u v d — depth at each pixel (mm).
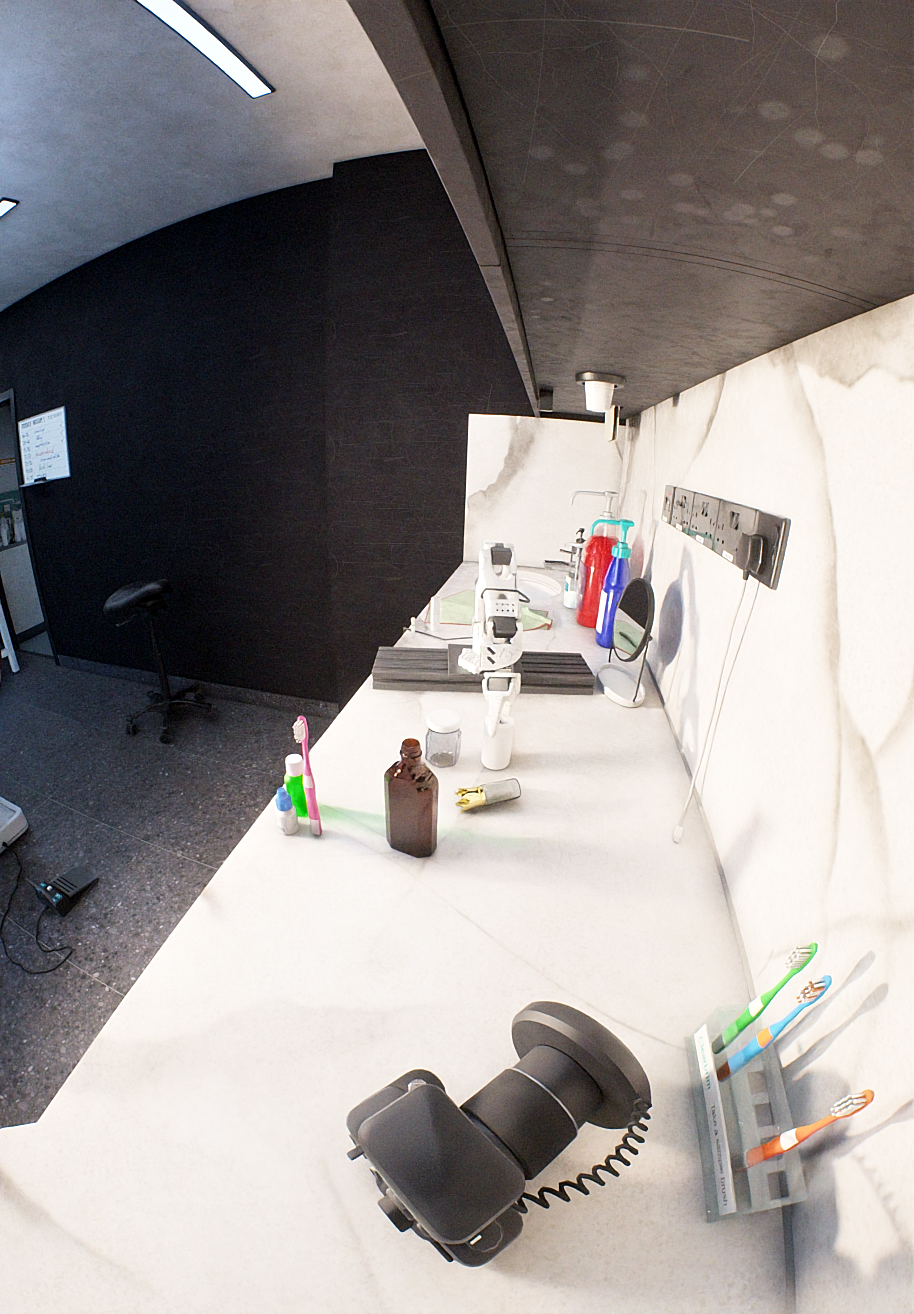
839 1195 130
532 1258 173
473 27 81
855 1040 198
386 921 464
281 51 644
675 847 556
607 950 427
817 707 366
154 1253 145
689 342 497
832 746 333
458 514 1908
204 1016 341
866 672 295
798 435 405
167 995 353
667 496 963
